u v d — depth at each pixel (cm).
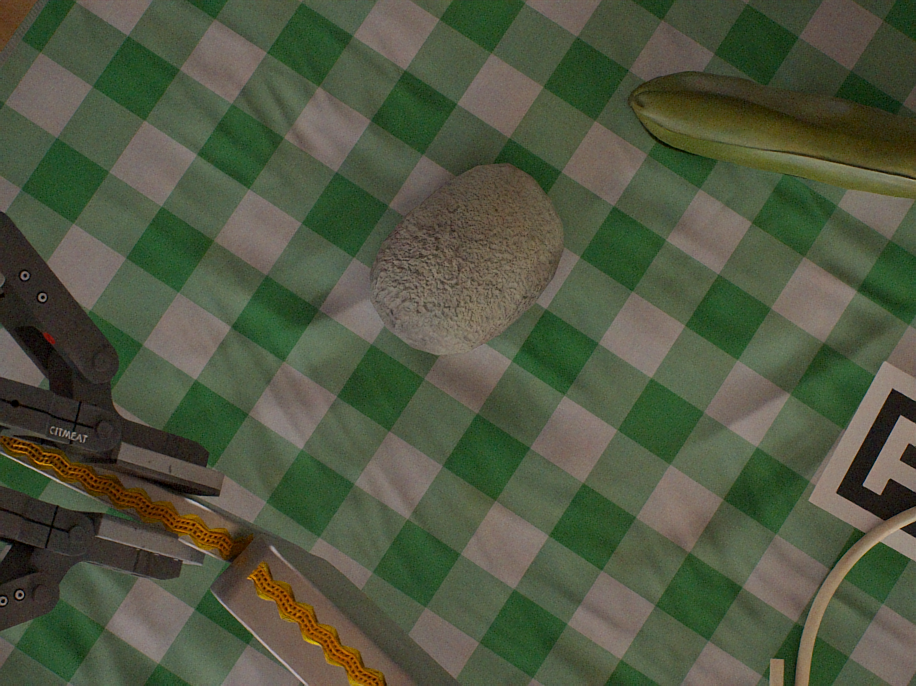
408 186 85.8
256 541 59.4
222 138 85.7
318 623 58.2
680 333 85.6
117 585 83.7
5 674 83.2
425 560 84.3
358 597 66.4
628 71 86.6
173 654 83.5
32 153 85.4
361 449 84.6
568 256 85.7
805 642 84.0
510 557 84.4
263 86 86.0
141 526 58.4
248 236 85.3
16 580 55.8
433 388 85.0
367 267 85.4
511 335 85.3
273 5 86.3
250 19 86.3
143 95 85.8
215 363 84.8
